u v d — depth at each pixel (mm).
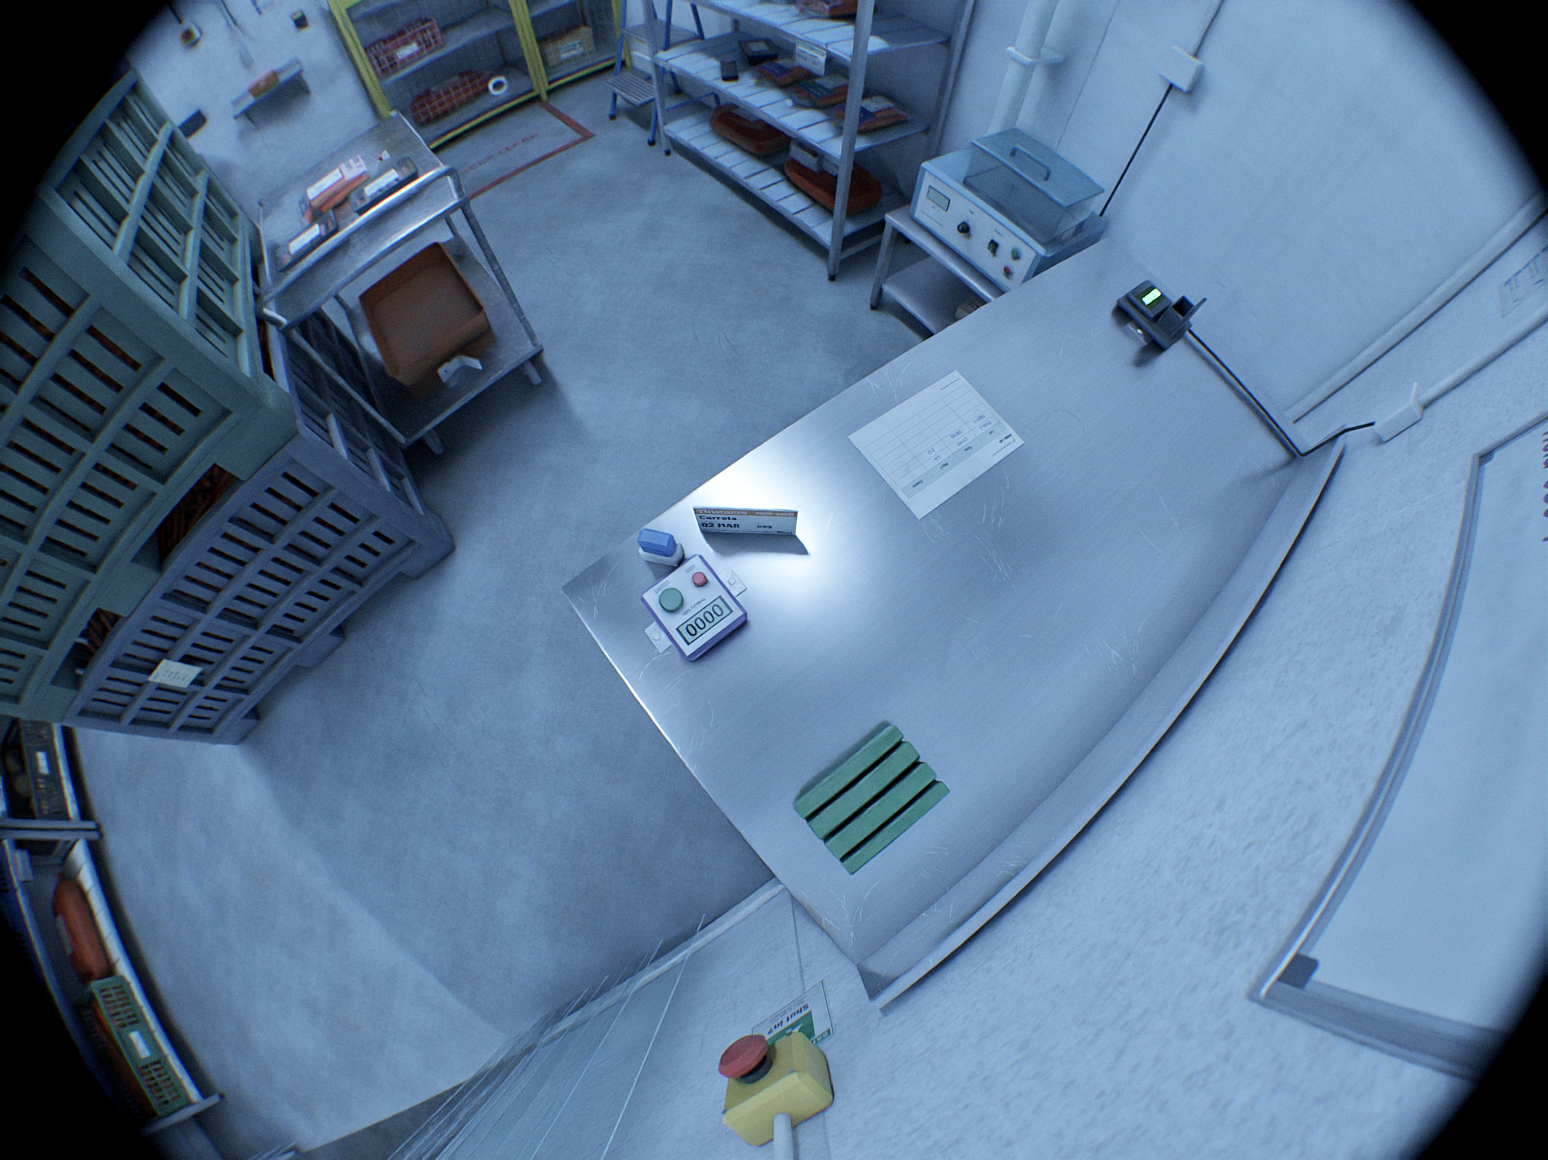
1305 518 643
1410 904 154
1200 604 705
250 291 883
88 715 768
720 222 2042
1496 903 103
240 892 1254
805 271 1969
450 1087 1147
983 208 1252
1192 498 752
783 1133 349
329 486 1089
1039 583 705
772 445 747
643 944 1339
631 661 663
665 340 1859
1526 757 132
